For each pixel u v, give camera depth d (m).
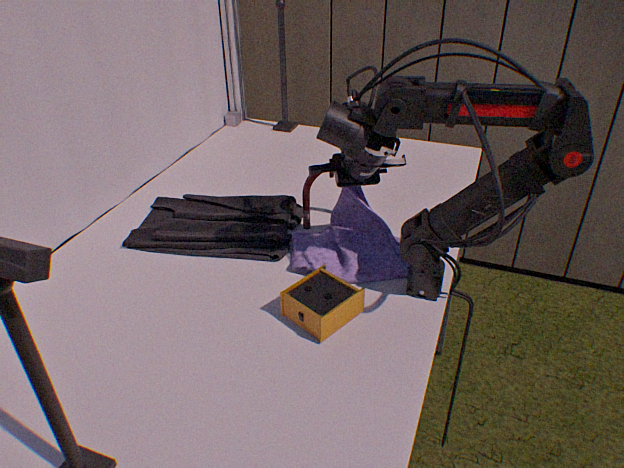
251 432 0.682
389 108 0.721
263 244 1.008
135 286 0.945
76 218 1.089
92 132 1.089
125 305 0.901
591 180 1.874
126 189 1.221
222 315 0.875
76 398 0.733
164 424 0.694
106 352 0.807
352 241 1.010
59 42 0.967
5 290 0.461
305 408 0.713
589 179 1.874
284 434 0.678
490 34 1.749
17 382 0.758
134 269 0.988
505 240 2.120
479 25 1.747
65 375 0.769
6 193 0.916
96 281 0.959
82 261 1.013
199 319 0.868
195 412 0.710
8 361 0.794
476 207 0.791
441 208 0.836
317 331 0.809
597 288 2.092
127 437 0.678
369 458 0.647
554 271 2.111
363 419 0.696
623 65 1.654
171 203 1.179
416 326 0.845
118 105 1.148
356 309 0.851
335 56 1.982
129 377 0.764
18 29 0.881
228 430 0.685
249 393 0.736
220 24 1.489
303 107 2.141
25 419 0.703
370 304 0.892
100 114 1.096
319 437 0.674
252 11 2.009
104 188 1.155
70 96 1.016
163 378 0.761
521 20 1.694
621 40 1.621
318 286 0.858
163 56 1.265
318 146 1.461
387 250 1.007
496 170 0.647
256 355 0.797
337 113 0.758
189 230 1.072
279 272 0.973
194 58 1.387
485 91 0.704
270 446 0.664
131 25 1.140
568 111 0.675
